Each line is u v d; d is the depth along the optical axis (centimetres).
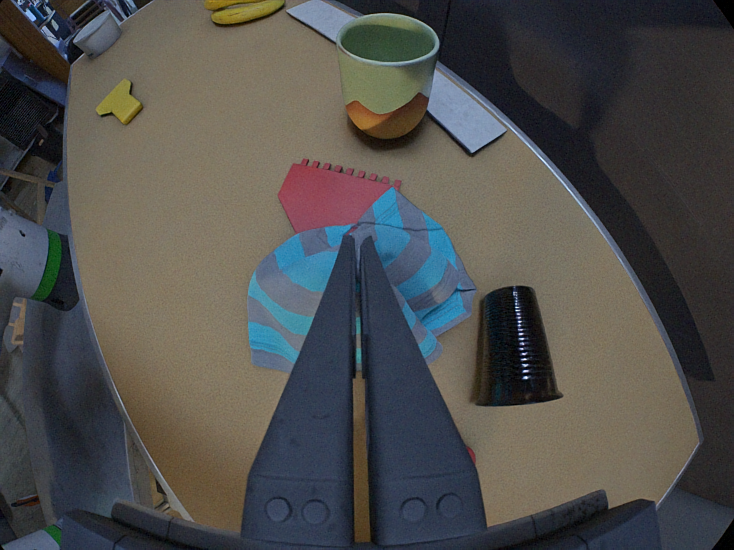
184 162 29.2
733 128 9.6
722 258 16.5
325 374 6.2
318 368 6.3
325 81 30.6
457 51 36.9
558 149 34.0
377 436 5.1
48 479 30.5
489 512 19.5
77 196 30.1
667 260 25.3
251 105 30.4
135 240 27.4
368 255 10.1
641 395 20.4
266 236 26.4
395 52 22.9
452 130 26.9
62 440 32.9
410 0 35.1
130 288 26.2
